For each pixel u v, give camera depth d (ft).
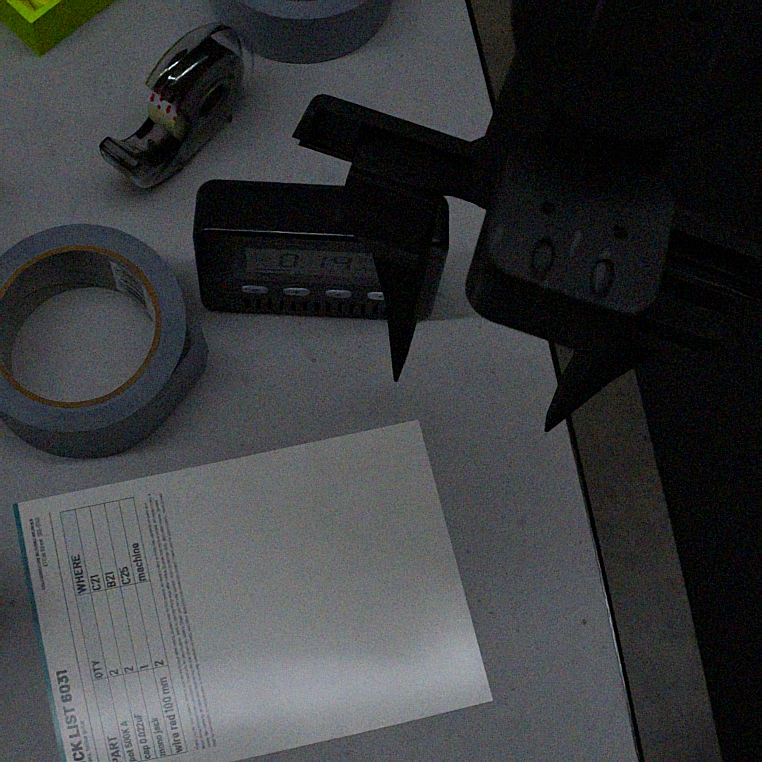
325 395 2.237
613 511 5.126
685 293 1.404
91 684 2.035
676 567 5.061
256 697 2.047
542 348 2.293
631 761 2.048
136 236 2.319
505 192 1.118
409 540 2.154
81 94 2.416
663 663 4.922
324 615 2.101
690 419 5.270
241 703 2.042
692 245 1.413
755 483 5.190
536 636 2.113
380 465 2.196
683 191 5.643
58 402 2.047
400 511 2.171
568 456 2.226
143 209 2.339
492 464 2.213
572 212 1.120
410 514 2.170
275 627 2.089
